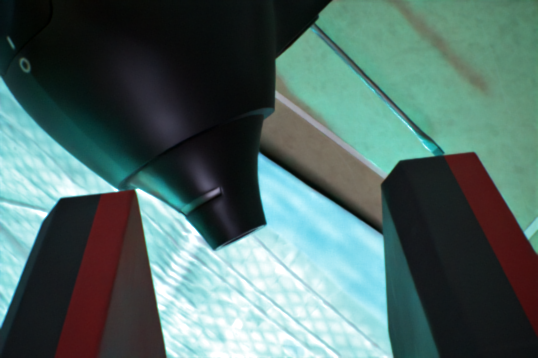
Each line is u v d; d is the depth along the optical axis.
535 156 0.358
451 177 0.093
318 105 0.395
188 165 0.166
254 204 0.171
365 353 0.454
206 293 0.484
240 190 0.169
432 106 0.369
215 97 0.161
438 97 0.365
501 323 0.068
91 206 0.096
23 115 0.483
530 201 0.369
